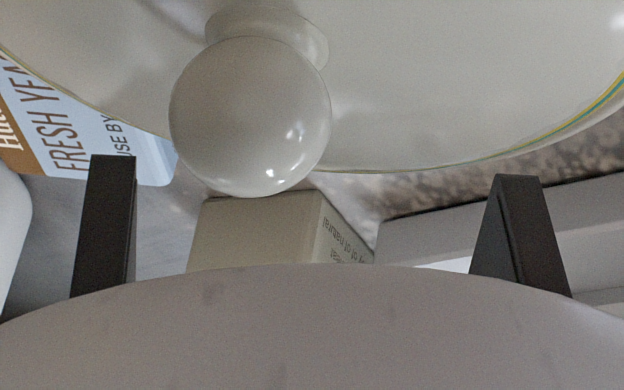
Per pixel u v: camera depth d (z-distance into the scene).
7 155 0.271
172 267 0.404
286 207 0.342
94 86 0.179
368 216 0.356
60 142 0.263
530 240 0.110
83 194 0.364
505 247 0.112
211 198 0.355
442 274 0.086
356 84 0.162
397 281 0.084
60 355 0.077
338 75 0.160
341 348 0.076
